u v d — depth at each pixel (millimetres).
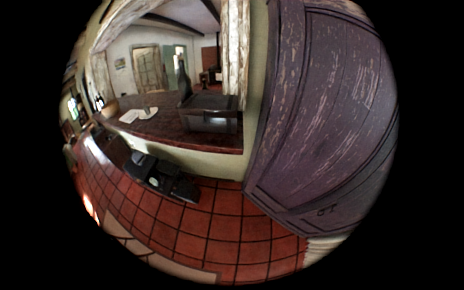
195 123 385
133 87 1596
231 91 505
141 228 350
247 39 350
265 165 540
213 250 382
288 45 235
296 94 286
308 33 168
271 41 308
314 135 279
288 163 412
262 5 262
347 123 166
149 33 1552
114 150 860
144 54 2082
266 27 328
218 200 974
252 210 845
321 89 218
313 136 283
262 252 321
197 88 4609
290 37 216
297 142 347
